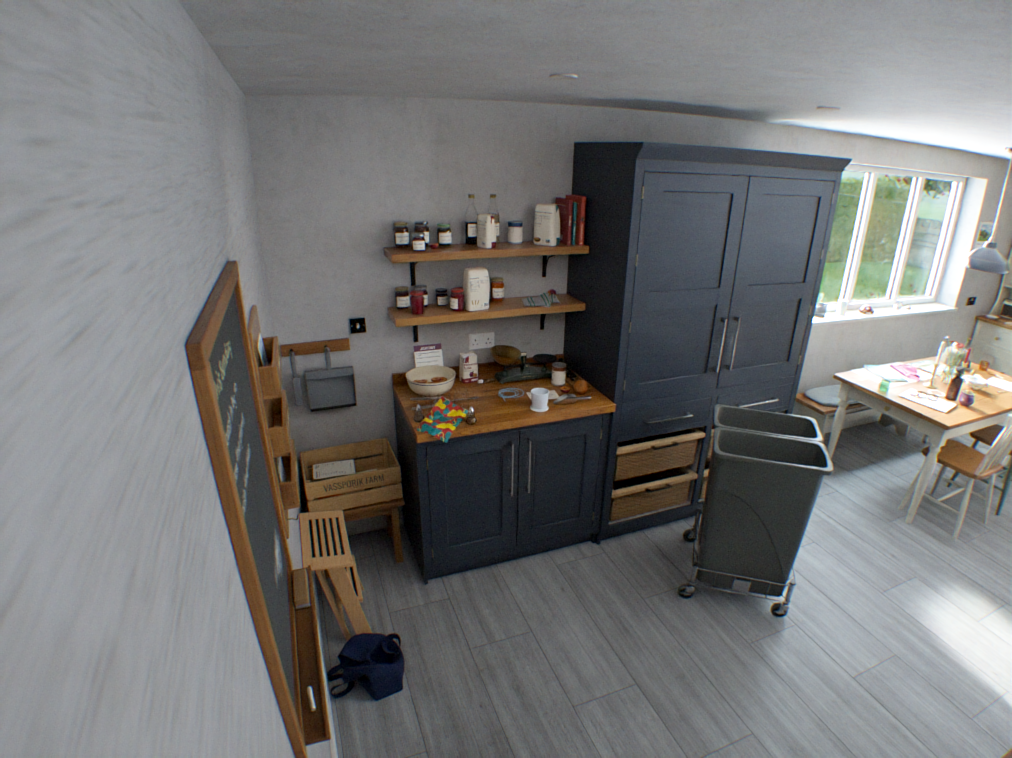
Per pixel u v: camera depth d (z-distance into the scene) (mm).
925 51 959
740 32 991
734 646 2510
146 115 565
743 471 2428
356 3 863
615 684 2323
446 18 979
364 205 2569
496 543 2902
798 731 2094
